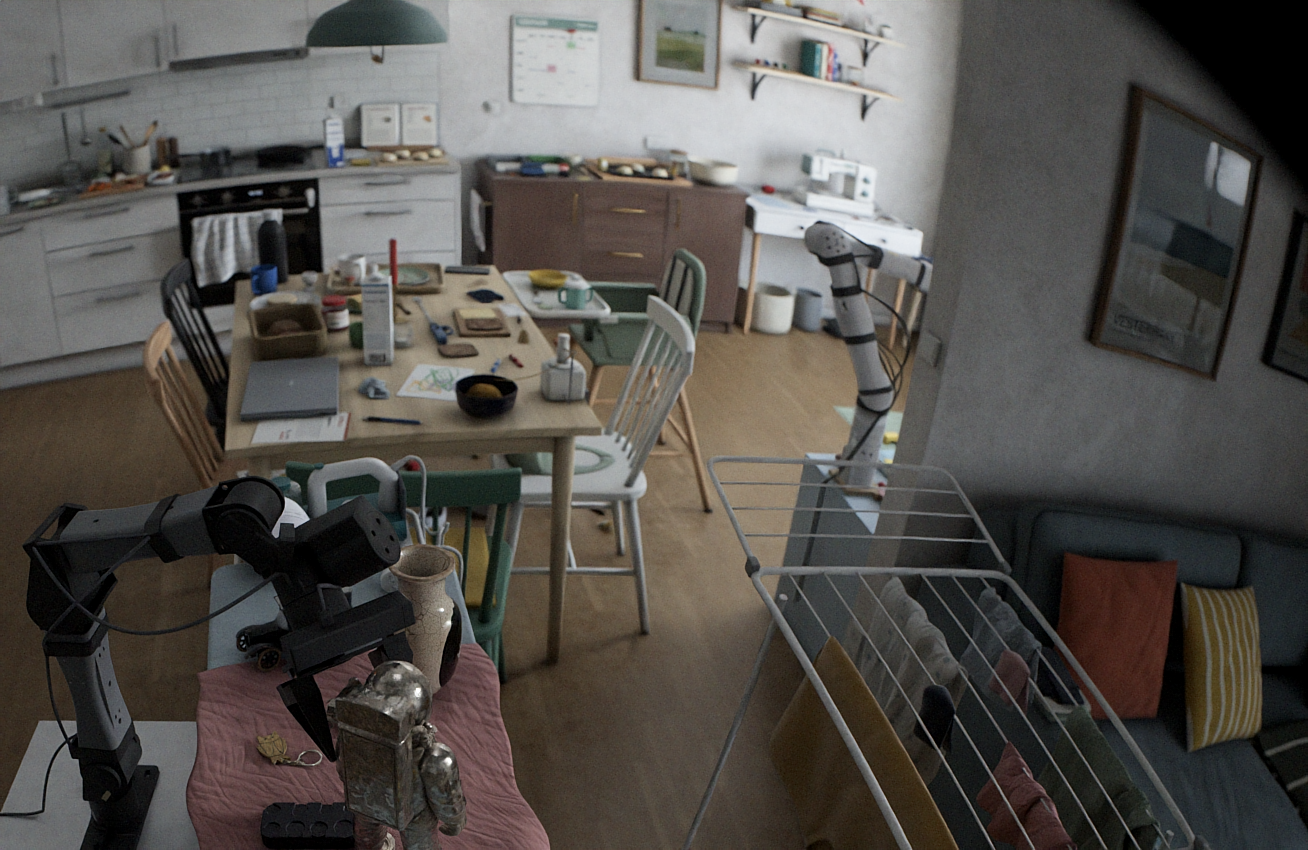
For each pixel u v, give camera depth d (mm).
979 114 1335
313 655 944
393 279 2571
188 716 2685
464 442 2279
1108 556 1850
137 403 4029
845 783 1411
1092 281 1576
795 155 4076
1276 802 1816
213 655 1454
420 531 1677
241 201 3714
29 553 1006
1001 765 1292
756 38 3561
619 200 3956
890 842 1286
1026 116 1298
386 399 2308
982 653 1572
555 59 3699
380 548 962
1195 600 1838
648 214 4012
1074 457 1944
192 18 3181
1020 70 1217
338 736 1039
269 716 1363
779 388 4080
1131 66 1133
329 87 3767
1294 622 1970
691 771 2506
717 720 2626
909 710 1546
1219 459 1912
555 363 2241
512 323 2658
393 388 2351
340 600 1013
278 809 1227
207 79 3661
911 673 1519
